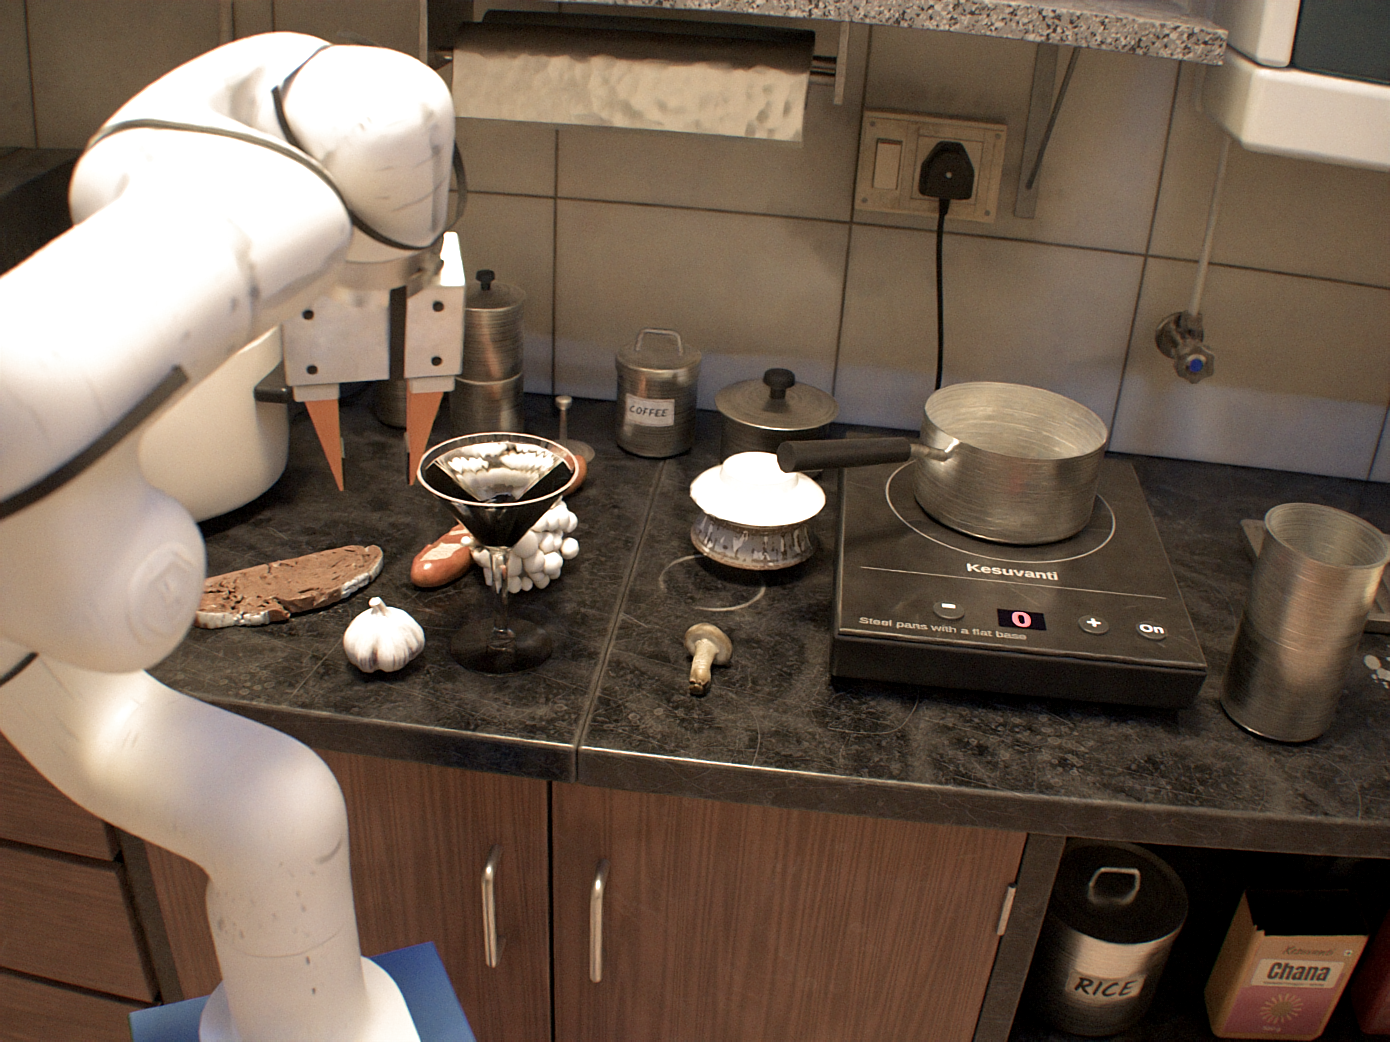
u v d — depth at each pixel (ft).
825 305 4.516
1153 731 3.222
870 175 4.196
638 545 3.899
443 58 3.671
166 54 4.322
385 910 3.503
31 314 1.420
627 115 3.586
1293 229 4.200
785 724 3.179
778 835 3.221
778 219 4.393
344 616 3.464
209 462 3.648
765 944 3.402
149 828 2.136
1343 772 3.097
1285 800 2.998
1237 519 4.255
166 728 2.155
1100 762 3.105
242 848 2.073
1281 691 3.120
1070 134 4.150
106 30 4.297
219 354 1.670
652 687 3.279
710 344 4.627
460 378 4.275
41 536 1.489
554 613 3.543
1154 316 4.400
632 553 3.843
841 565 3.450
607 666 3.346
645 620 3.540
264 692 3.152
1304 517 3.207
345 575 3.550
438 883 3.429
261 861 2.080
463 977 3.594
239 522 3.859
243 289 1.665
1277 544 3.037
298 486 4.076
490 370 4.241
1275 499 4.404
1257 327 4.372
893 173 4.164
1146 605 3.355
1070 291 4.395
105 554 1.556
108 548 1.558
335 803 2.163
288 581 3.507
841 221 4.373
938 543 3.578
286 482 4.094
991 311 4.460
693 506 4.112
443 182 2.078
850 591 3.337
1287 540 3.236
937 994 3.430
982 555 3.534
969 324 4.490
